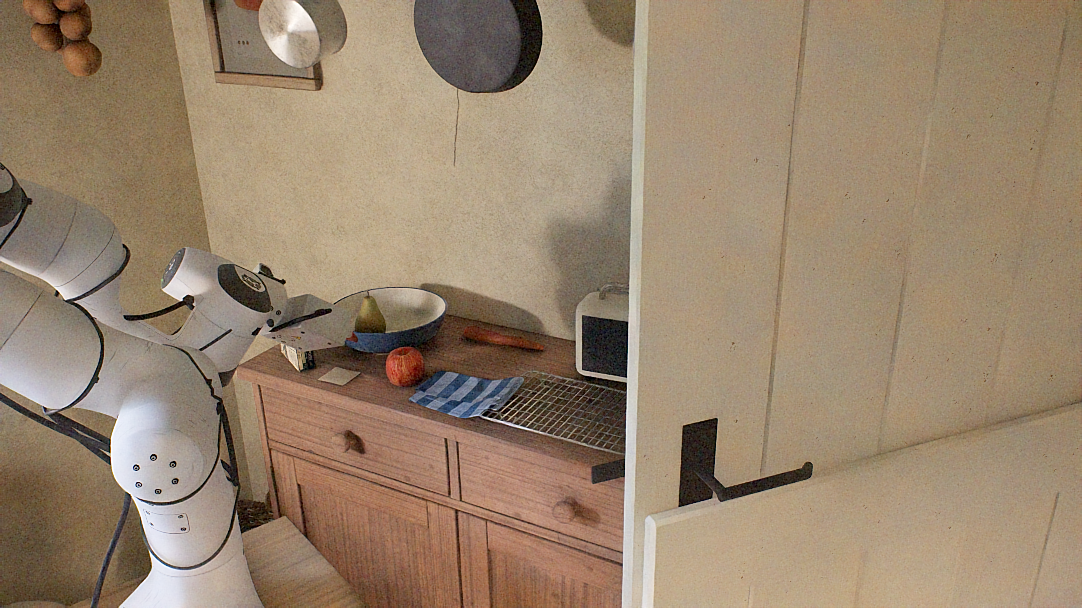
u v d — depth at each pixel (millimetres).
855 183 953
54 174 1859
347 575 1831
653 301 913
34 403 1909
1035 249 1092
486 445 1477
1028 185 1048
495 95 1699
